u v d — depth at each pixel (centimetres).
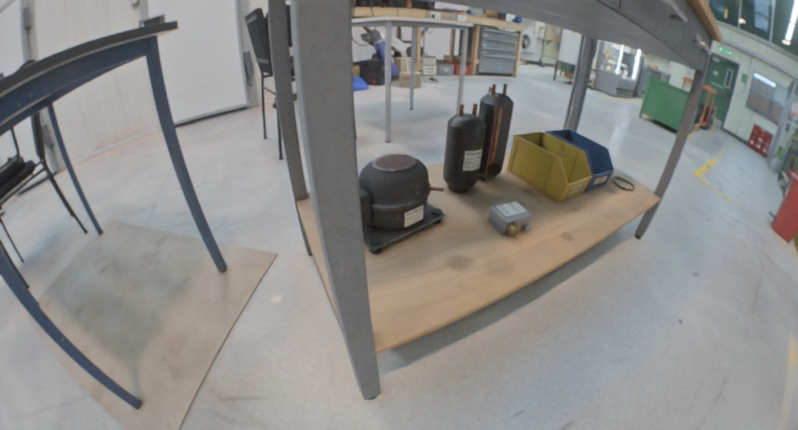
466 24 151.7
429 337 68.8
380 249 61.2
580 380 57.1
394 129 189.3
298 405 52.4
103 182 133.0
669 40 38.5
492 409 53.4
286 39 53.5
